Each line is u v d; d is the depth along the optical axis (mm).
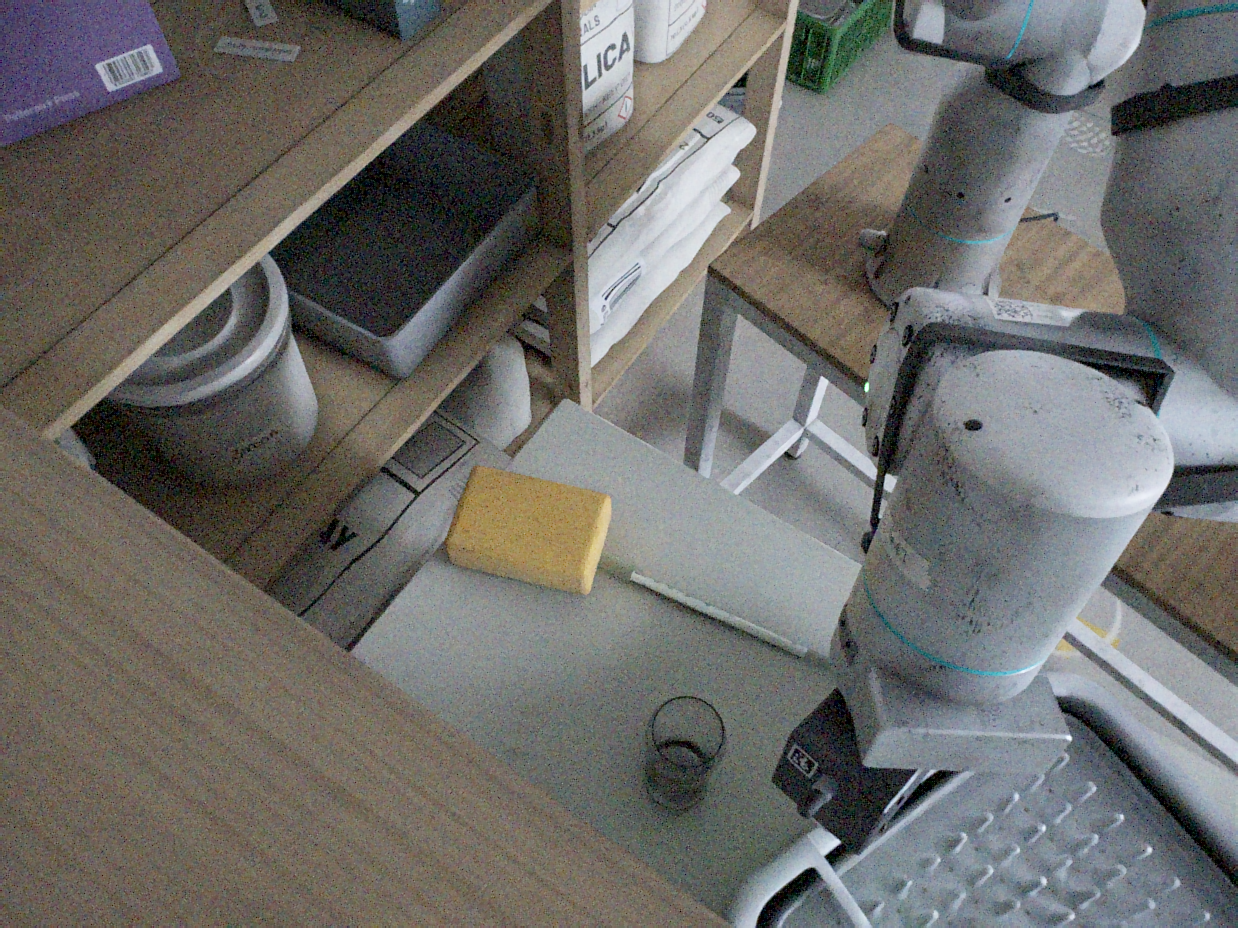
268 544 1235
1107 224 501
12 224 915
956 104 931
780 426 2037
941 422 404
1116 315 495
